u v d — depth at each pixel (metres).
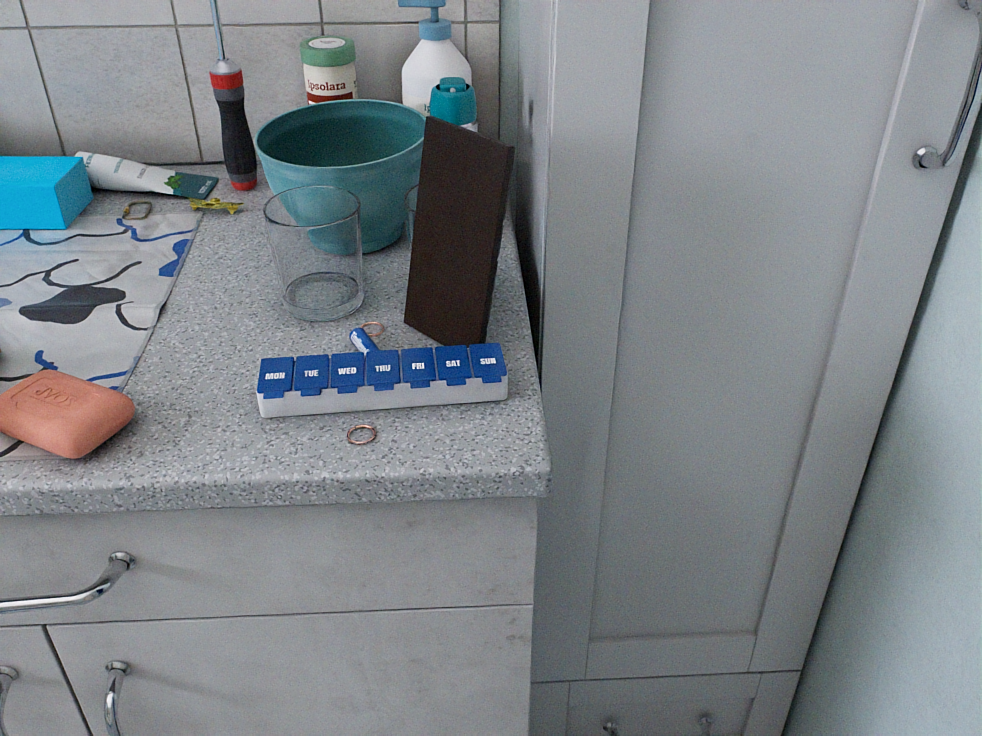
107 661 0.770
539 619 1.076
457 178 0.693
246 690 0.804
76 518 0.674
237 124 0.956
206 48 0.981
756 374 0.893
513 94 1.036
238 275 0.848
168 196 0.987
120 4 0.951
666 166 0.761
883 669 0.963
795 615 1.098
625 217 0.777
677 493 0.981
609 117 0.726
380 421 0.673
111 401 0.647
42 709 0.803
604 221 0.779
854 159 0.767
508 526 0.704
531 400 0.694
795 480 0.976
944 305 0.823
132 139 1.034
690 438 0.936
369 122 0.922
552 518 0.981
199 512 0.678
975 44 0.708
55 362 0.732
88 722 0.818
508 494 0.643
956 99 0.733
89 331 0.769
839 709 1.079
